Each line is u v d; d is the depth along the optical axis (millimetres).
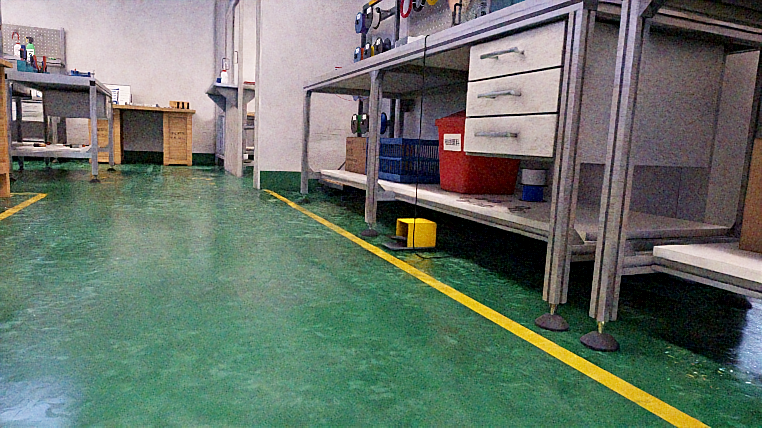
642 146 1286
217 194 3572
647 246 1273
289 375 891
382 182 2509
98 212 2544
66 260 1591
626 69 1015
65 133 6501
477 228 2627
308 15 4014
